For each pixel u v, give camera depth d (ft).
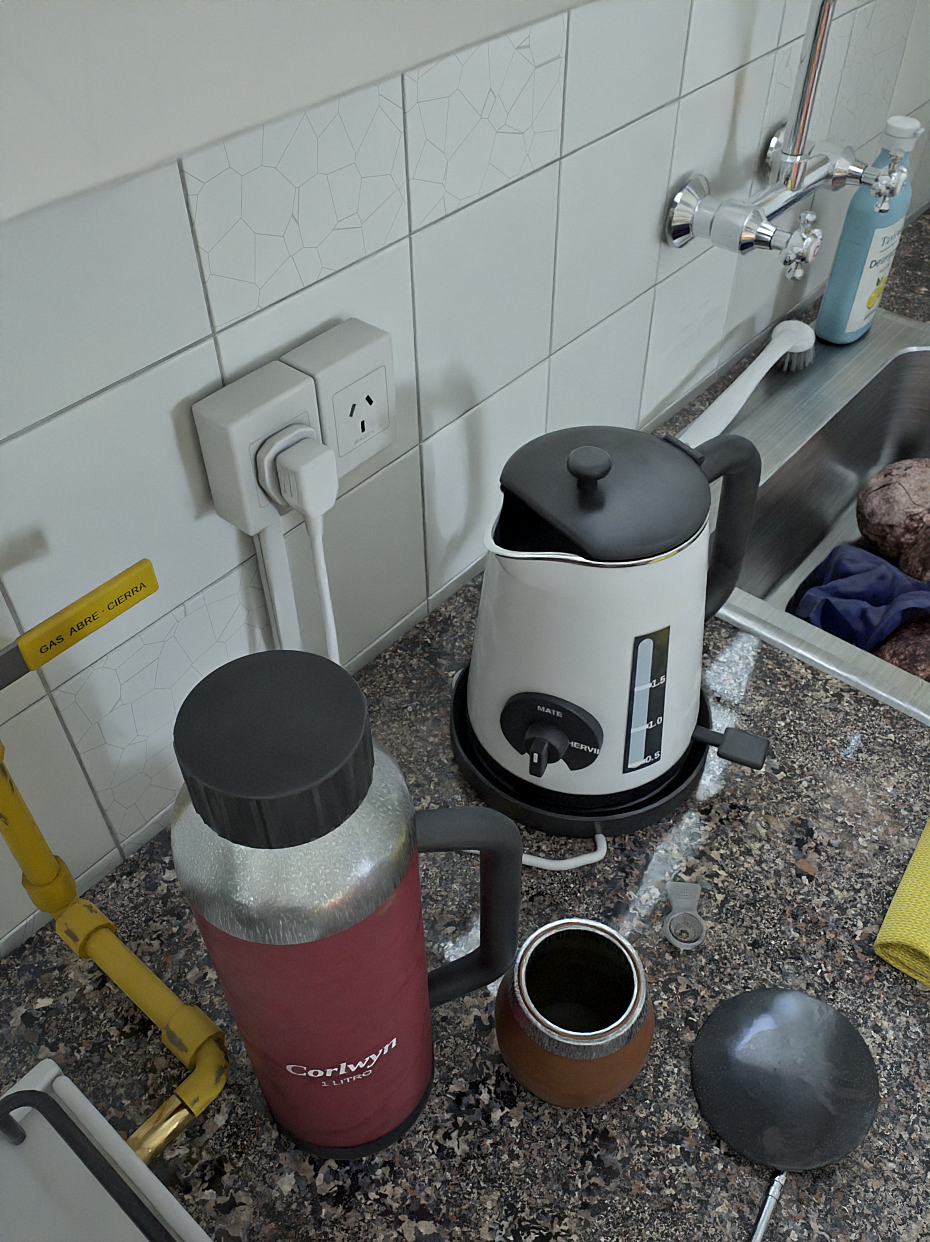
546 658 1.923
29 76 0.352
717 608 2.363
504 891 1.478
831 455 3.436
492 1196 1.693
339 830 1.170
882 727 2.381
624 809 2.155
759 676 2.497
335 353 1.842
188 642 2.048
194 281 1.659
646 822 2.176
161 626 1.968
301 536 2.172
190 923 2.047
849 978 1.952
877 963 1.973
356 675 2.513
